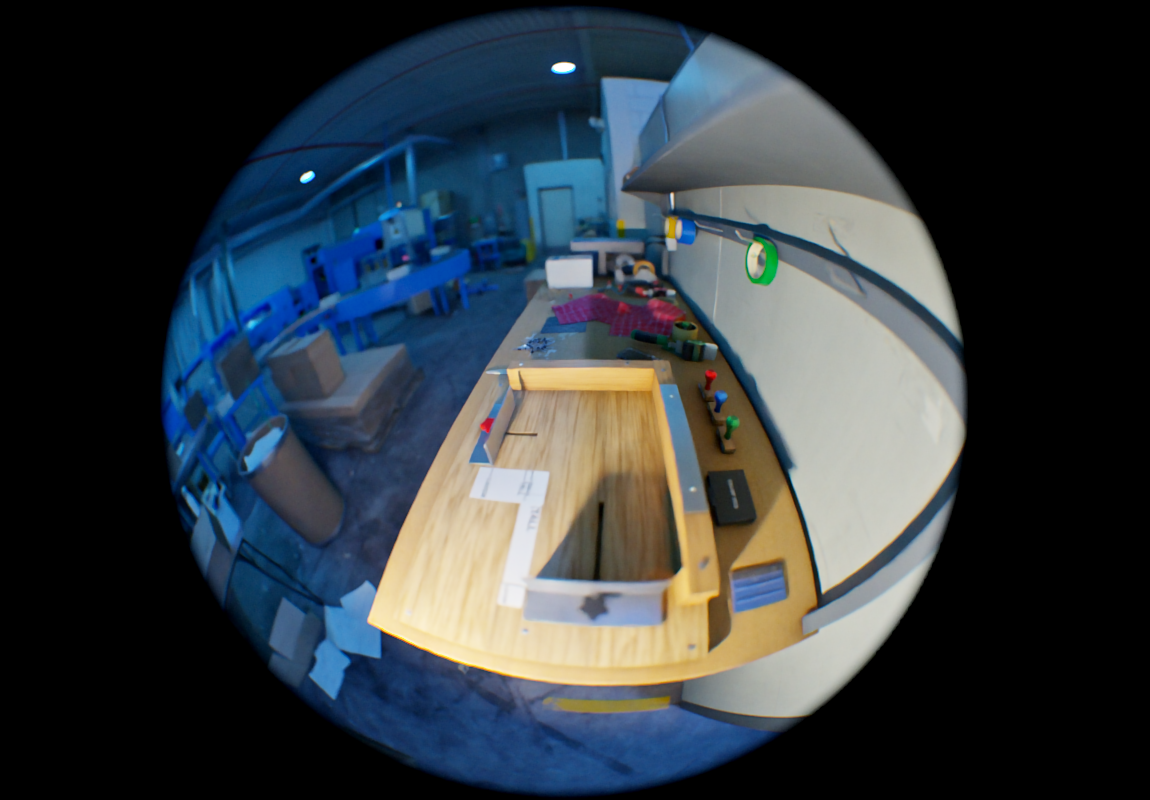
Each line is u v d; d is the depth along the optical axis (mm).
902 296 127
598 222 5324
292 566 974
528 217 7136
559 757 357
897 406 167
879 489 186
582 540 399
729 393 671
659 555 364
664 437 512
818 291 335
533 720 550
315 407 1634
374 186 7003
